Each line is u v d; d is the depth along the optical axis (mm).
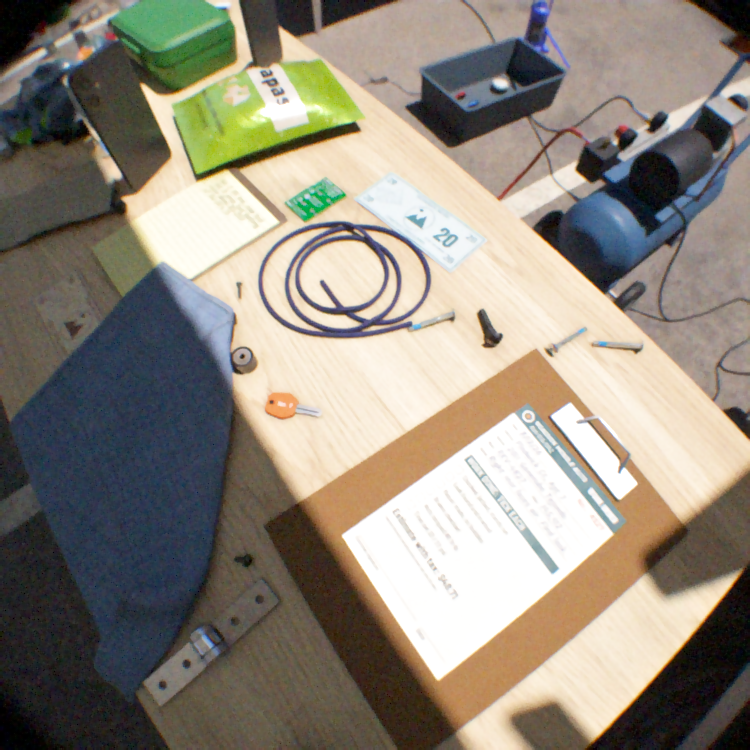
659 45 2175
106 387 427
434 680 335
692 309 1488
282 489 394
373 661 340
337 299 465
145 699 325
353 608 355
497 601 357
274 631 350
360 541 374
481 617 352
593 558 372
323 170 543
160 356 441
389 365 442
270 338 452
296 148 558
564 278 485
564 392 430
